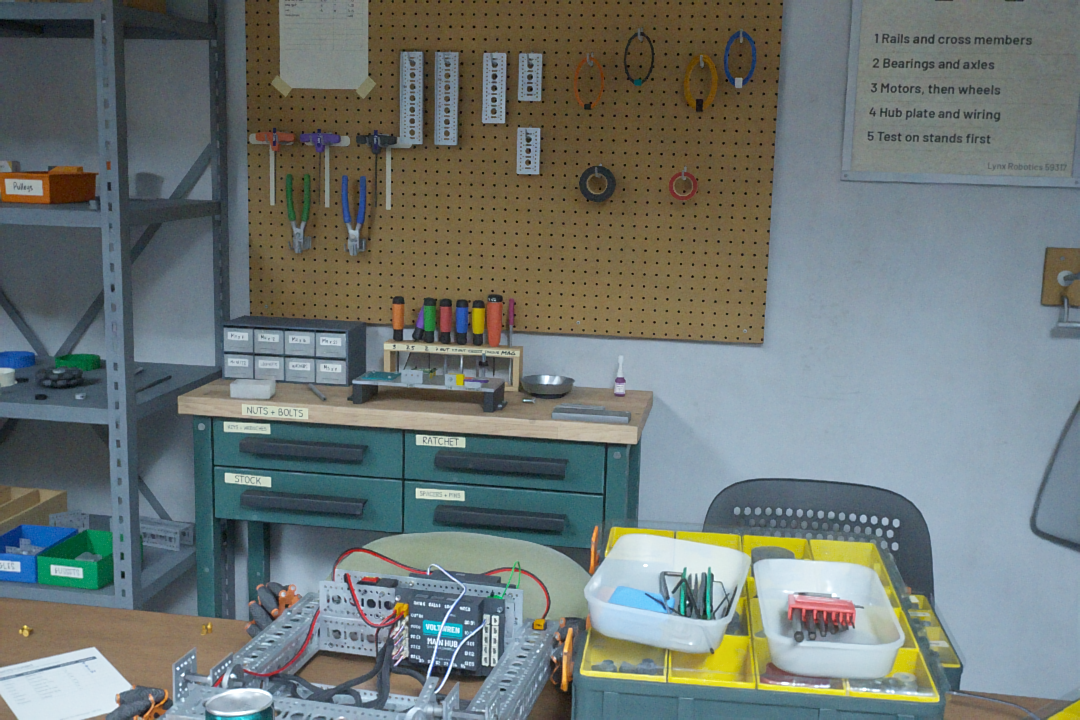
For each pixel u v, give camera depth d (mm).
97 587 2480
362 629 1669
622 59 2565
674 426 2701
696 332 2634
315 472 2532
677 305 2631
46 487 3001
